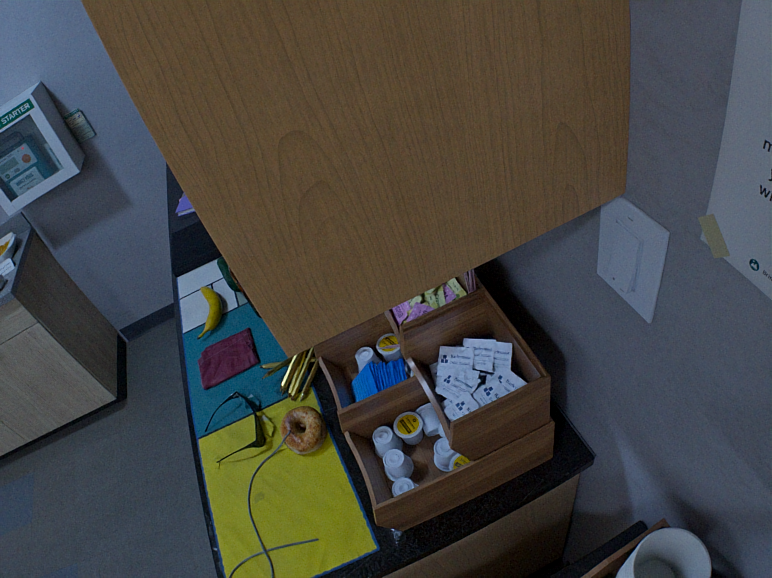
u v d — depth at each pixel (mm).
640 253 426
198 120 250
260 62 244
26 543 1856
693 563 454
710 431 429
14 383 1931
